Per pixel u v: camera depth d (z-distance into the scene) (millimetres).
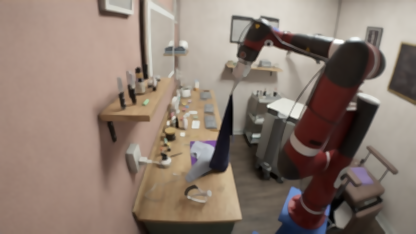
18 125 167
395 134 1198
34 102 201
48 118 237
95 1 332
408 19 892
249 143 2462
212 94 2125
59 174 258
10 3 117
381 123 1391
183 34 2020
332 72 329
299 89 2493
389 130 1279
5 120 143
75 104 320
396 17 1020
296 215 666
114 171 514
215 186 868
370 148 1286
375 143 1464
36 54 192
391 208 1102
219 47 2134
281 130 1545
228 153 932
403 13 926
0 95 133
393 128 1227
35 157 200
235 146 2494
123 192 571
